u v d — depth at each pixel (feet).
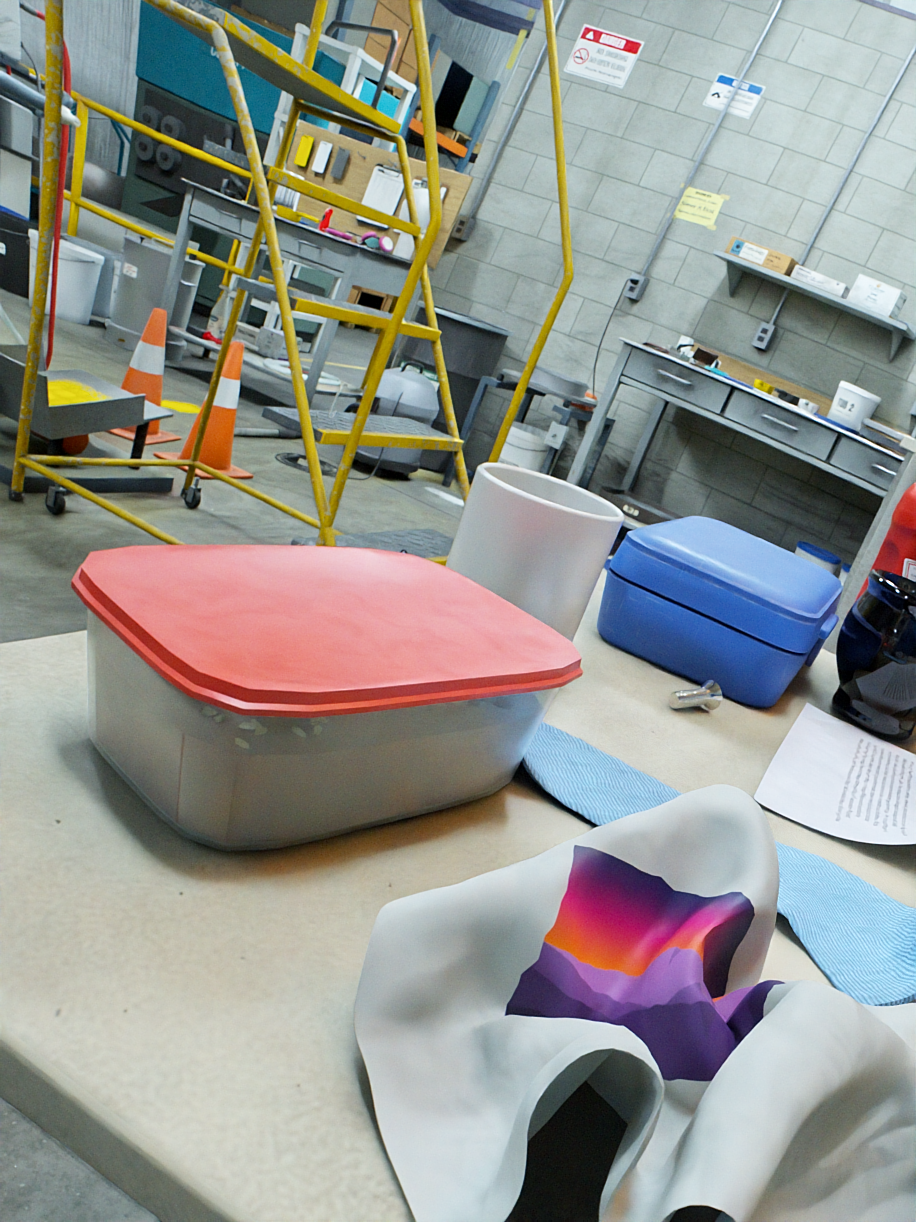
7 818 0.755
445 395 7.747
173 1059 0.657
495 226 13.876
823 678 2.572
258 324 20.103
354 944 0.887
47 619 5.404
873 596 2.210
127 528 7.230
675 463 14.756
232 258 14.321
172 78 17.829
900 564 2.407
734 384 12.176
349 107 6.410
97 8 19.571
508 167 13.520
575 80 12.917
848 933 1.367
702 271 13.735
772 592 1.987
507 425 7.762
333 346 23.172
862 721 2.290
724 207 13.359
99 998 0.660
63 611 5.588
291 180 5.728
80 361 11.346
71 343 12.029
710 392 12.338
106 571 0.834
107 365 11.786
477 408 13.094
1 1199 2.470
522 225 13.821
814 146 12.868
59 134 5.628
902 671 2.192
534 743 1.426
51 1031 0.608
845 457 12.361
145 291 12.961
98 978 0.675
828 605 2.215
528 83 12.945
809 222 13.278
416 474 13.466
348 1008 0.812
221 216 12.124
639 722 1.728
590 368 14.457
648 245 13.700
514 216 13.785
